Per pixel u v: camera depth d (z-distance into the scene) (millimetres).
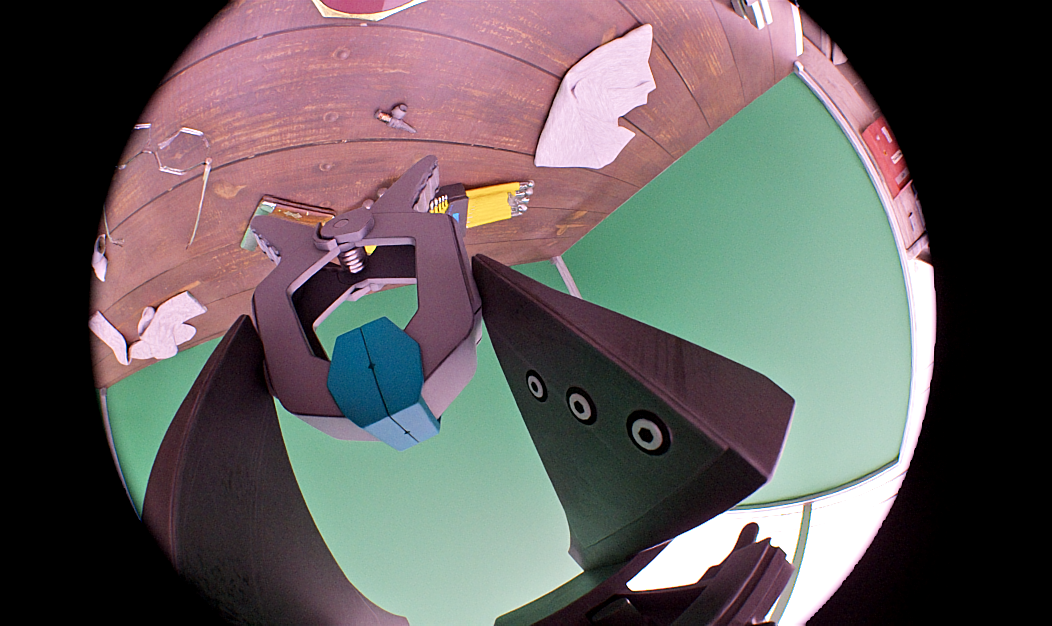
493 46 139
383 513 337
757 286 378
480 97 193
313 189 197
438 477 415
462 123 218
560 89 201
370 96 142
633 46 146
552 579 409
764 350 384
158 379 141
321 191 207
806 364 297
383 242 81
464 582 334
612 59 170
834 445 204
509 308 58
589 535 55
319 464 317
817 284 259
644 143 353
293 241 78
